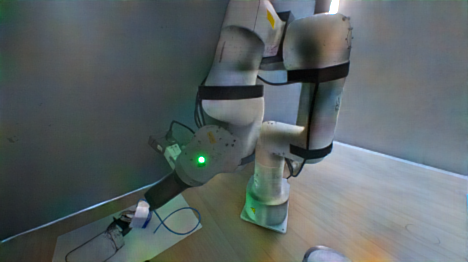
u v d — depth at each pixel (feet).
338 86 0.910
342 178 2.256
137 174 1.970
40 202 1.547
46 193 1.552
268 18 0.846
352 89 3.114
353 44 2.982
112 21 1.502
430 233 1.538
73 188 1.653
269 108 3.168
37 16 1.270
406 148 2.762
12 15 1.210
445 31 2.280
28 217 1.530
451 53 2.279
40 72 1.341
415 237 1.496
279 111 3.398
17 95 1.308
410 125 2.673
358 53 2.954
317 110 0.955
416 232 1.541
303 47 0.885
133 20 1.584
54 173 1.544
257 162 1.465
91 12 1.417
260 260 1.273
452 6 2.210
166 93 1.918
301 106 3.760
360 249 1.376
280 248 1.357
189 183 0.960
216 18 2.056
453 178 2.319
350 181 2.198
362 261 1.294
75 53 1.420
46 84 1.374
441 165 2.540
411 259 1.326
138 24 1.612
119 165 1.829
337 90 0.918
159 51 1.769
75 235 1.500
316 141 1.040
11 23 1.216
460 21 2.188
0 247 1.433
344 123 3.323
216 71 0.835
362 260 1.300
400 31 2.559
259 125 0.999
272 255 1.307
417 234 1.523
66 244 1.429
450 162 2.474
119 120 1.715
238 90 0.819
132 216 1.533
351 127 3.250
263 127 1.368
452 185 2.179
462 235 1.534
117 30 1.535
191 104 2.143
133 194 1.954
